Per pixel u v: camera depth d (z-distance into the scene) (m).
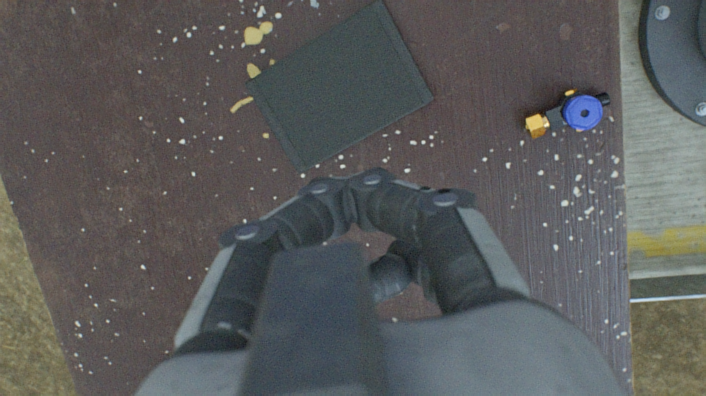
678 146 1.101
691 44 1.004
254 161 0.409
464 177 0.386
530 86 0.361
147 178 0.428
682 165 1.110
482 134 0.375
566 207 0.380
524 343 0.078
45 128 0.431
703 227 1.138
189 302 0.455
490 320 0.082
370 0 0.362
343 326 0.056
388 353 0.078
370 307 0.064
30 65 0.417
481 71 0.363
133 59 0.402
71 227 0.453
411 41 0.365
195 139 0.412
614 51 0.346
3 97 0.429
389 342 0.080
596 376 0.079
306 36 0.376
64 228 0.455
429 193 0.150
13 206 0.457
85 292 0.470
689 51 1.007
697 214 1.132
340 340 0.054
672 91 1.031
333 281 0.065
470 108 0.371
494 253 0.113
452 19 0.357
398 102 0.365
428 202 0.144
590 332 0.403
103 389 0.497
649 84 1.077
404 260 0.195
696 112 1.033
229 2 0.378
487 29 0.355
